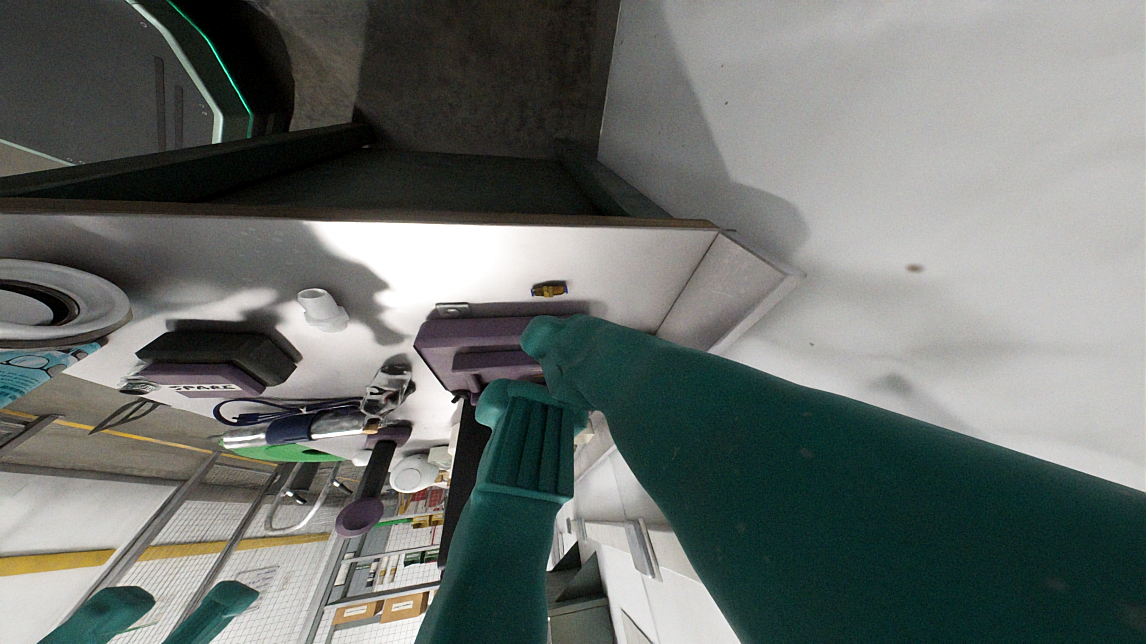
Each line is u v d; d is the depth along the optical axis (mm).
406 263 227
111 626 156
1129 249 94
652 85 408
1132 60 92
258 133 652
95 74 478
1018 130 113
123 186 278
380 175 522
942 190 134
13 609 2321
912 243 146
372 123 760
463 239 215
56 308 197
